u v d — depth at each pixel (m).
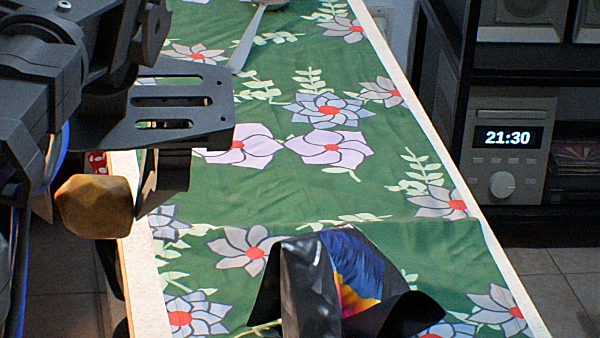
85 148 0.815
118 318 2.633
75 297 2.852
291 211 1.408
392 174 1.487
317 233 1.178
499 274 1.337
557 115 3.514
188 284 1.285
